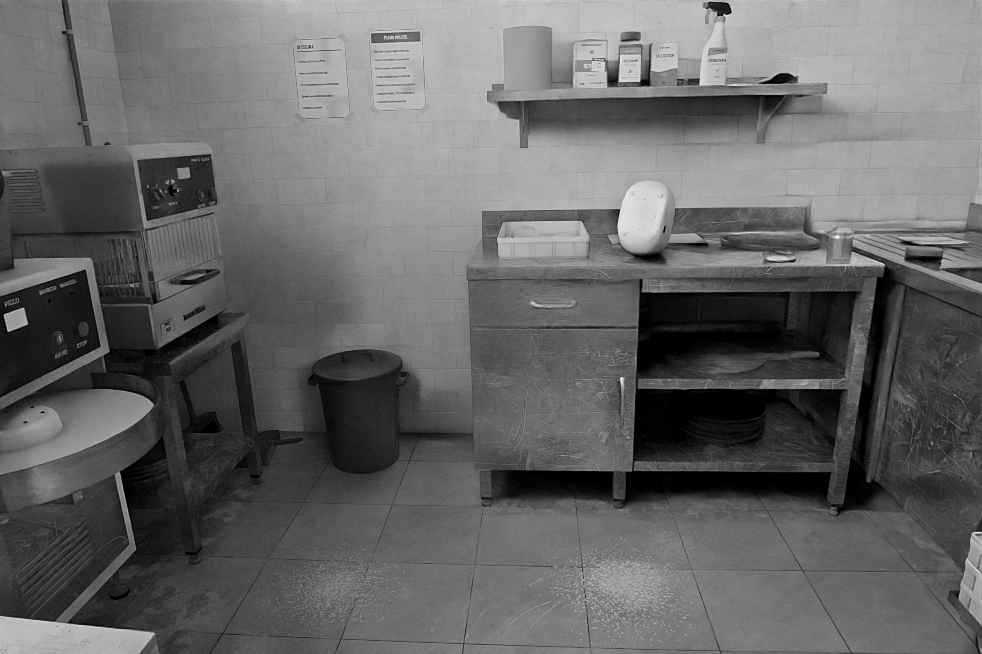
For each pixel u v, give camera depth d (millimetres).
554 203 2599
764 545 2072
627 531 2169
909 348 1916
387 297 2759
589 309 2066
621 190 2566
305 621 1798
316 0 2449
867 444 2166
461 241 2669
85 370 1776
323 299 2782
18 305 1444
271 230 2714
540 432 2197
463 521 2251
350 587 1932
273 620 1803
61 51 2255
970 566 1569
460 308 2749
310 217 2686
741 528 2165
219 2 2475
